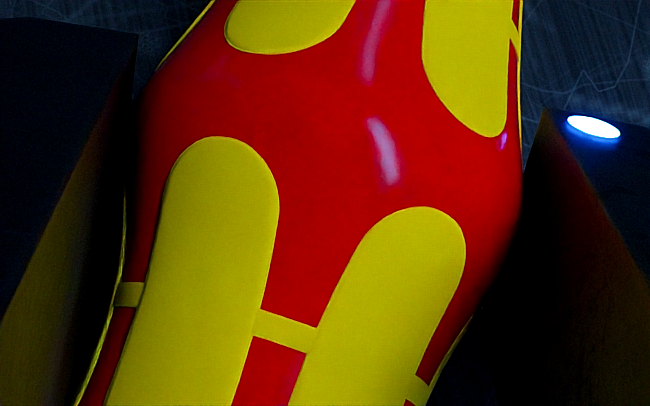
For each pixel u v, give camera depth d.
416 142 0.083
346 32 0.086
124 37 0.094
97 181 0.083
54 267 0.067
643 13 0.137
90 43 0.091
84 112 0.077
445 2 0.090
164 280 0.084
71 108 0.078
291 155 0.081
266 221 0.081
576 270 0.083
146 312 0.084
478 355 0.118
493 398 0.117
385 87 0.083
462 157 0.085
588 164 0.088
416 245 0.083
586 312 0.079
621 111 0.132
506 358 0.098
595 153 0.090
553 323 0.086
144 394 0.081
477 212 0.086
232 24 0.089
